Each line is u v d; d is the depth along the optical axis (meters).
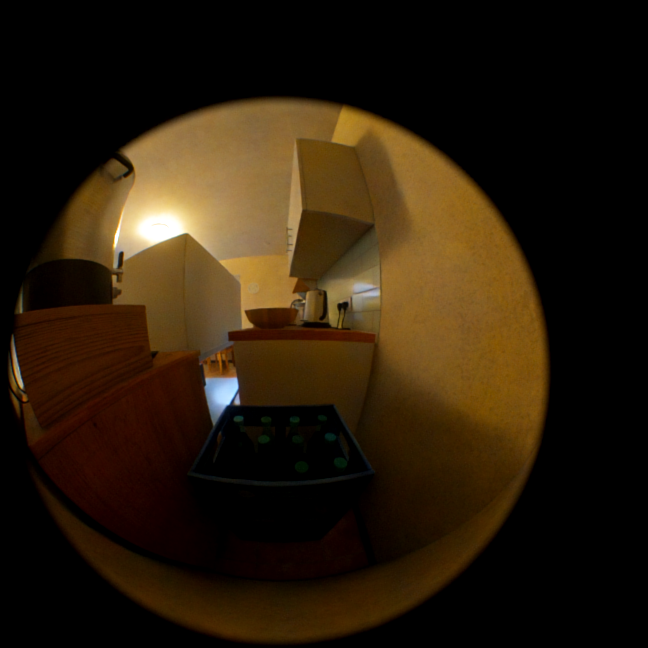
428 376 0.284
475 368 0.140
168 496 0.225
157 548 0.115
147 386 0.234
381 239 0.368
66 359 0.072
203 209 1.046
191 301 0.626
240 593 0.070
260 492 0.235
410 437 0.329
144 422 0.215
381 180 0.199
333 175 0.280
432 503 0.168
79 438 0.074
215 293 0.907
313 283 1.439
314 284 1.443
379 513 0.359
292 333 0.528
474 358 0.142
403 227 0.242
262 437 0.380
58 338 0.055
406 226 0.229
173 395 0.322
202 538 0.278
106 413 0.131
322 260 0.858
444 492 0.150
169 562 0.133
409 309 0.335
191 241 0.503
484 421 0.106
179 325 0.599
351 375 0.579
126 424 0.170
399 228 0.260
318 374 0.578
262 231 1.783
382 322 0.490
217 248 2.171
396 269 0.348
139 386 0.212
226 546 0.385
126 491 0.124
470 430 0.137
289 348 0.546
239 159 0.447
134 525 0.102
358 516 0.483
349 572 0.217
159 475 0.221
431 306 0.248
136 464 0.170
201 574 0.139
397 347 0.416
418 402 0.317
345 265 0.723
